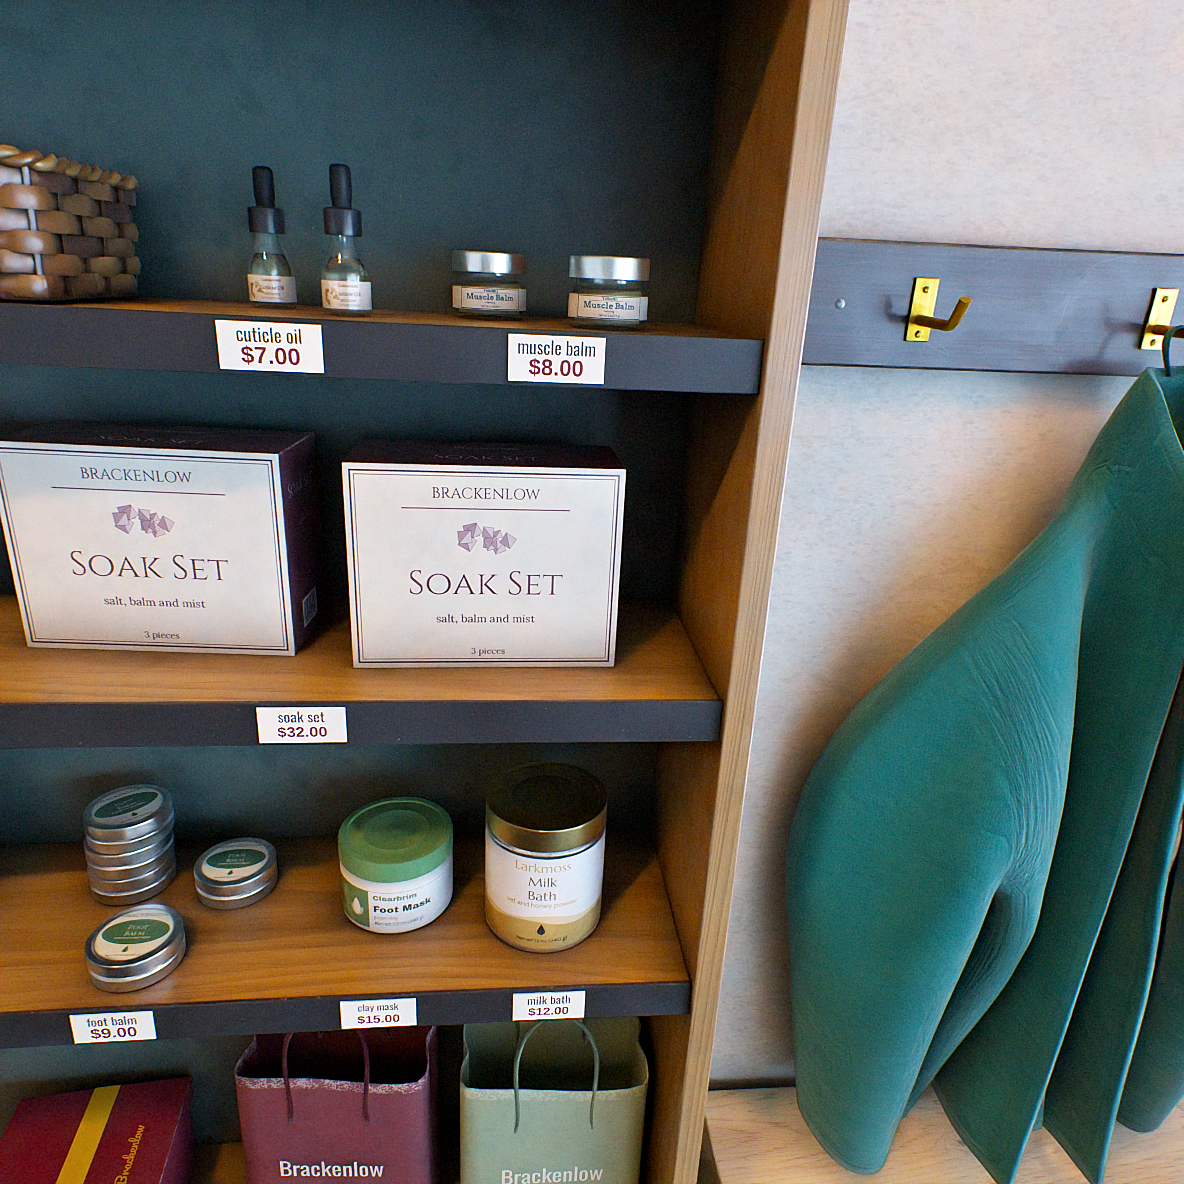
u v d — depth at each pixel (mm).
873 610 826
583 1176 820
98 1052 890
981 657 741
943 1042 878
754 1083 1039
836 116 669
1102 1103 857
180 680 579
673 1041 740
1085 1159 891
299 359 477
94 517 583
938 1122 991
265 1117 793
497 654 616
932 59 662
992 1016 881
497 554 590
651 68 622
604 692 591
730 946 959
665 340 494
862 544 800
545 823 663
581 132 632
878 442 767
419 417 693
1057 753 736
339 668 607
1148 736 731
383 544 578
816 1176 923
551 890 672
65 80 591
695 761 666
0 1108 903
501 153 632
